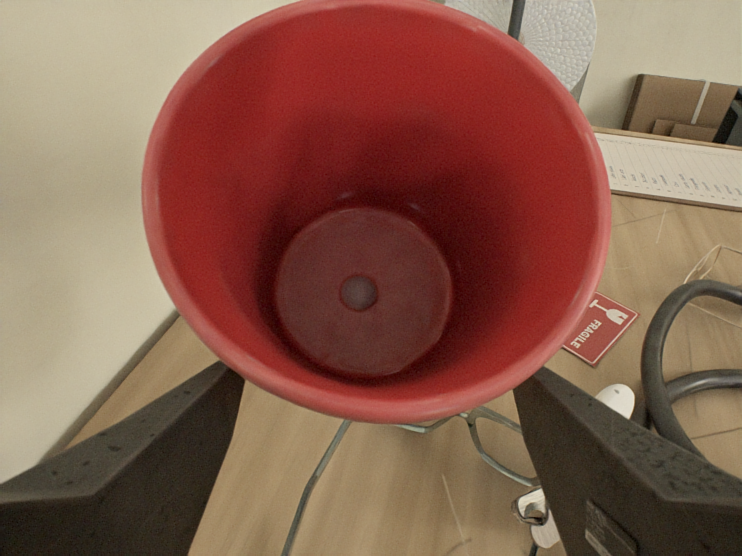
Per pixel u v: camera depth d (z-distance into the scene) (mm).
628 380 418
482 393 92
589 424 88
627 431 85
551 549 308
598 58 1494
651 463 76
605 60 1491
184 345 439
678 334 463
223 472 345
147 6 378
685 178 717
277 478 342
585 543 89
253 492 334
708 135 1426
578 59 939
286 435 370
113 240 394
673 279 531
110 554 73
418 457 358
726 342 456
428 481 343
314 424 378
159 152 107
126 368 439
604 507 82
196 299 98
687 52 1414
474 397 92
